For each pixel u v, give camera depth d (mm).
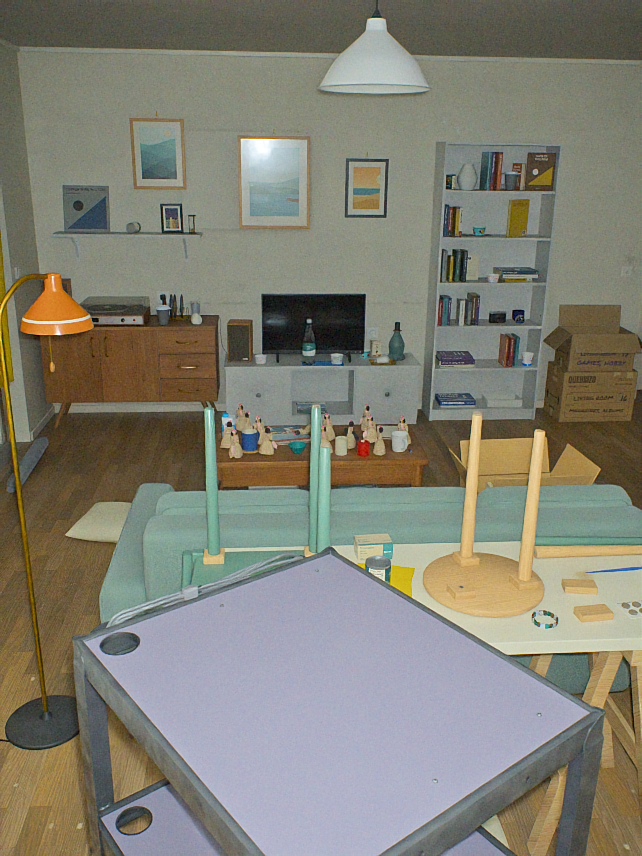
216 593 1504
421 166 5598
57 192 5476
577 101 5534
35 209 5501
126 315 5357
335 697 1223
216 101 5363
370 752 1111
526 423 5864
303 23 4142
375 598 1500
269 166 5505
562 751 1139
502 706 1209
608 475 4914
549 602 2060
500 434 5622
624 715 2788
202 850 1413
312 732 1148
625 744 2315
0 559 3804
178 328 5407
